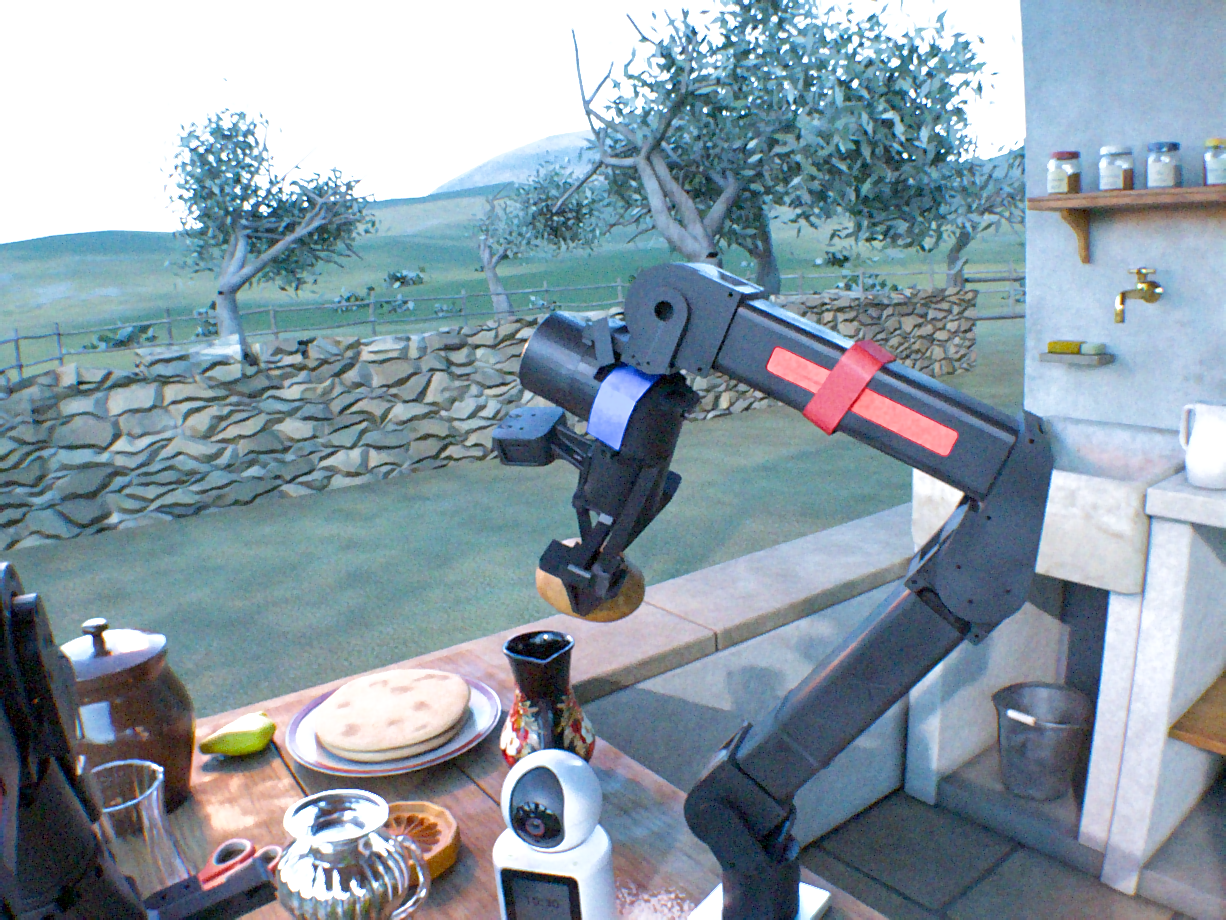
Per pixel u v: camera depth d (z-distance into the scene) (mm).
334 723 931
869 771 2010
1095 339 2098
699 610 1740
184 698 837
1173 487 1455
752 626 1689
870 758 2004
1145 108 1878
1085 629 2241
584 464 641
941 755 1995
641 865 736
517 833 623
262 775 896
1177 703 1538
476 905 690
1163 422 1989
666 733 1590
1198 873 1543
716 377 7780
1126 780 1592
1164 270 1924
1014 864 1768
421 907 688
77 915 287
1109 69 1927
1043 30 2039
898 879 1767
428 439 6223
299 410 5618
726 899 642
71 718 292
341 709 962
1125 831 1603
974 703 2052
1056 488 1610
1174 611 1478
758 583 1871
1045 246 2162
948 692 1968
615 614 688
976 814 1924
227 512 5315
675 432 597
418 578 3924
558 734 841
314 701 1026
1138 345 2010
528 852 627
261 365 5416
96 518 4923
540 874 608
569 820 606
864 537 2142
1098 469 2090
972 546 496
